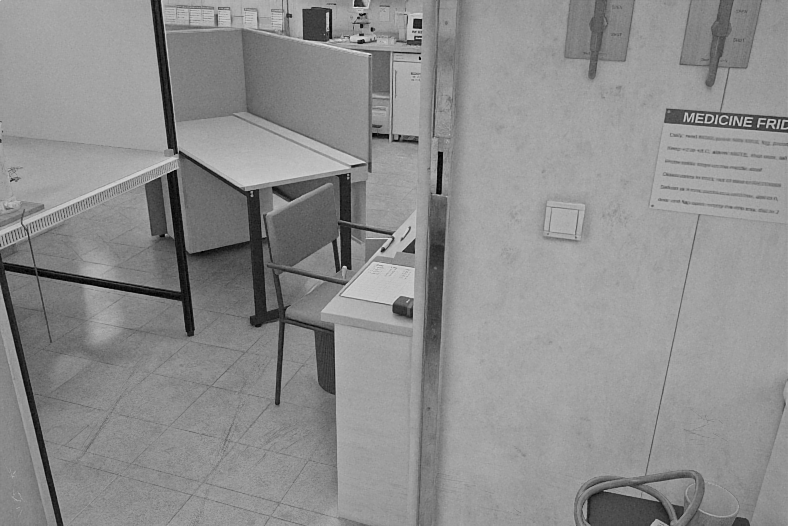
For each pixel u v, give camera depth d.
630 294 1.570
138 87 2.946
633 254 1.533
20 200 2.422
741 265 1.469
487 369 1.765
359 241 3.634
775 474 1.502
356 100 3.430
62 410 2.791
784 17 1.276
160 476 2.449
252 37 4.222
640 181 1.469
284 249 2.596
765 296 1.477
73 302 3.646
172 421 2.738
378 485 2.175
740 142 1.376
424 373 1.787
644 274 1.542
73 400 2.854
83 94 3.045
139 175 2.732
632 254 1.534
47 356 3.159
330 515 2.292
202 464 2.510
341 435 2.145
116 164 2.846
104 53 2.933
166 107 2.915
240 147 3.756
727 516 1.374
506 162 1.545
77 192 2.511
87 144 3.132
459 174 1.590
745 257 1.460
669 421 1.659
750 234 1.439
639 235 1.513
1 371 0.457
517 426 1.802
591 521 1.507
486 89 1.498
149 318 3.500
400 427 2.059
